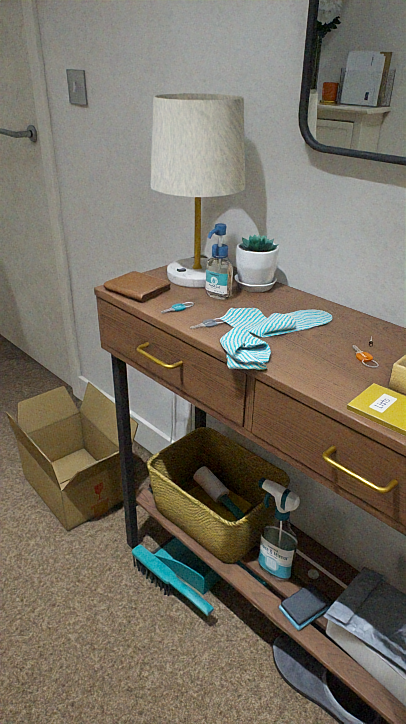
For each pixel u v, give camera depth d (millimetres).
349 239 1047
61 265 1902
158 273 1222
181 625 1337
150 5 1210
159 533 1590
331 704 1137
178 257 1444
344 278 1086
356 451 770
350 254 1057
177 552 1529
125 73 1346
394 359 896
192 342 960
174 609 1375
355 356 903
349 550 1354
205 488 1427
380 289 1035
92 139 1542
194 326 986
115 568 1481
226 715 1158
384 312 1046
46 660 1256
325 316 1026
